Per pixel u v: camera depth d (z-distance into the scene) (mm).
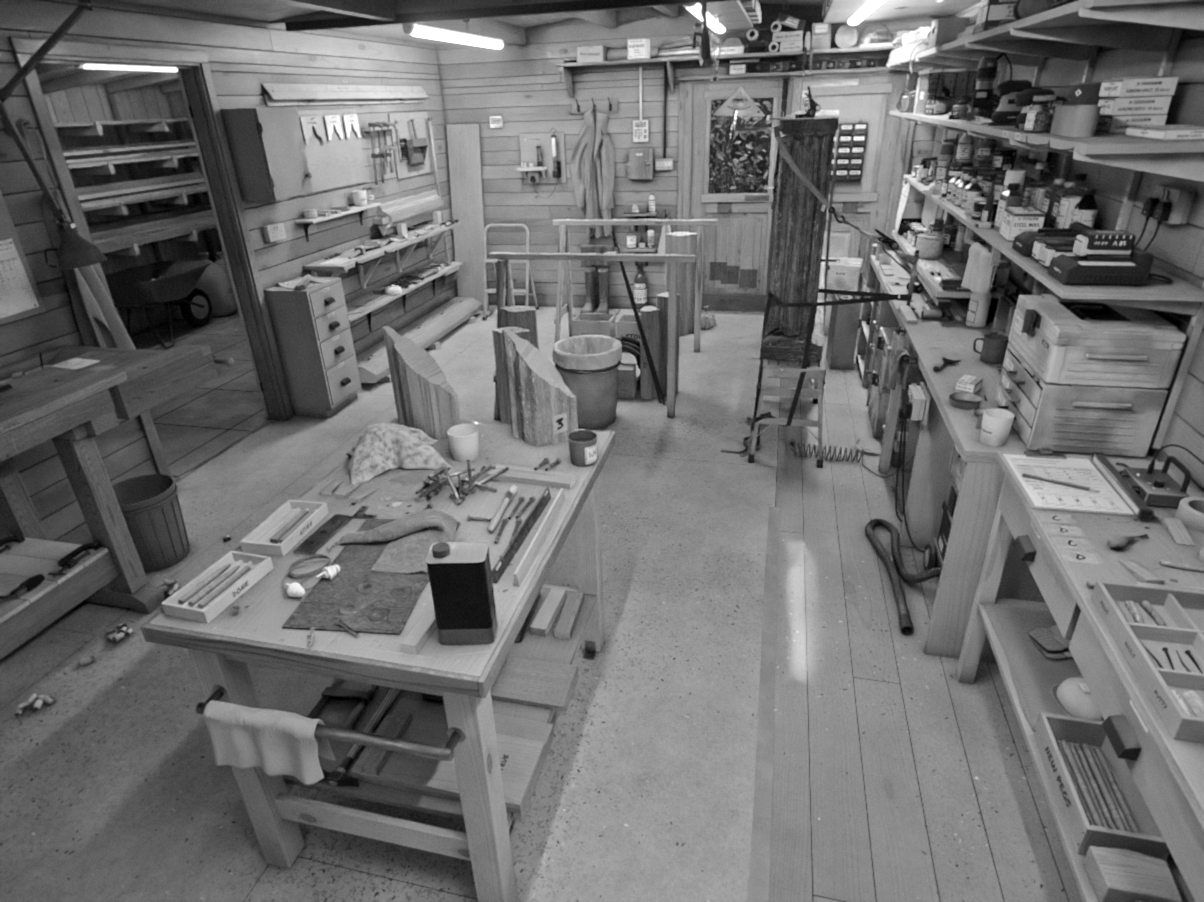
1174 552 1554
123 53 3197
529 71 5912
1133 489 1743
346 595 1515
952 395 2419
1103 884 1351
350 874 1802
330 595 1517
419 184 5905
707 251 6199
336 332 4455
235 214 3941
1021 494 1809
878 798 1942
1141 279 1854
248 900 1752
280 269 4338
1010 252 2306
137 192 6022
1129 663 1260
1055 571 1598
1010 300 2933
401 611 1460
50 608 2470
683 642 2526
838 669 2381
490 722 1463
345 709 1969
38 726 2282
